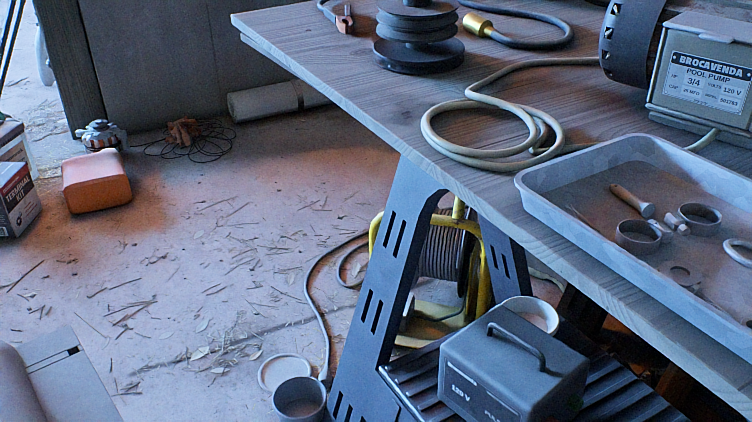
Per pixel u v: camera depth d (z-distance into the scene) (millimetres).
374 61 894
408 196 1076
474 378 978
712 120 632
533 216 573
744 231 542
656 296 471
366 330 1191
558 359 987
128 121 2465
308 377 1383
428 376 1138
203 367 1485
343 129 2506
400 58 866
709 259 511
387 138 726
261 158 2320
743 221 554
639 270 472
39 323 1616
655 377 1382
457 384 1018
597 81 829
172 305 1665
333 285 1722
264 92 2527
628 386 1112
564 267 521
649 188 602
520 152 649
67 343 715
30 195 1991
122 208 2056
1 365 658
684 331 450
